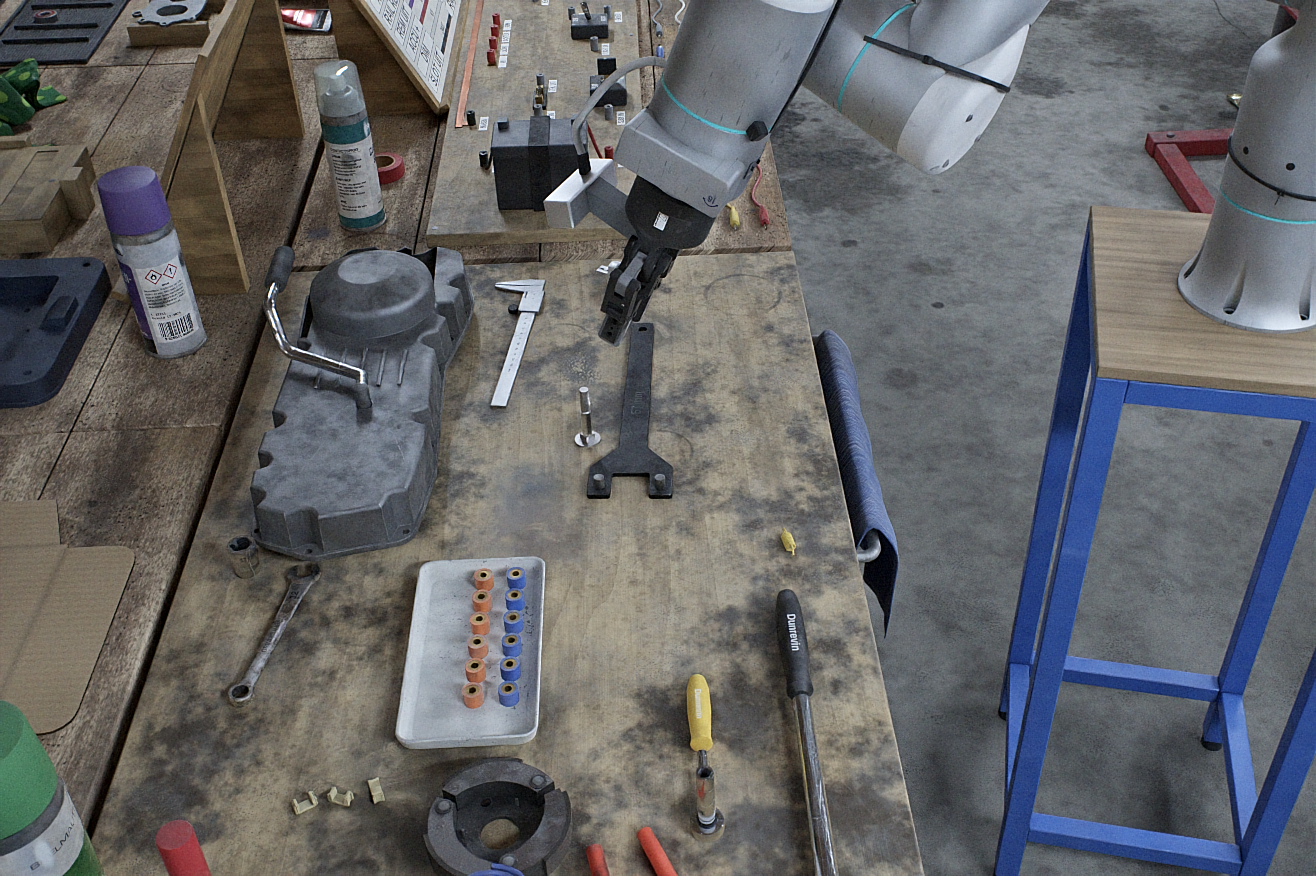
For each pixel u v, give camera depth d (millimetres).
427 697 1117
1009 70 1058
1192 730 2177
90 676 1146
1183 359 1416
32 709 1120
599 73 1906
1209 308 1471
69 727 1108
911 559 2491
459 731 1089
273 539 1230
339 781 1059
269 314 1363
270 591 1220
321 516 1201
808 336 1502
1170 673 2092
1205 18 4319
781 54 1024
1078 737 2172
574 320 1539
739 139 1075
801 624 1140
